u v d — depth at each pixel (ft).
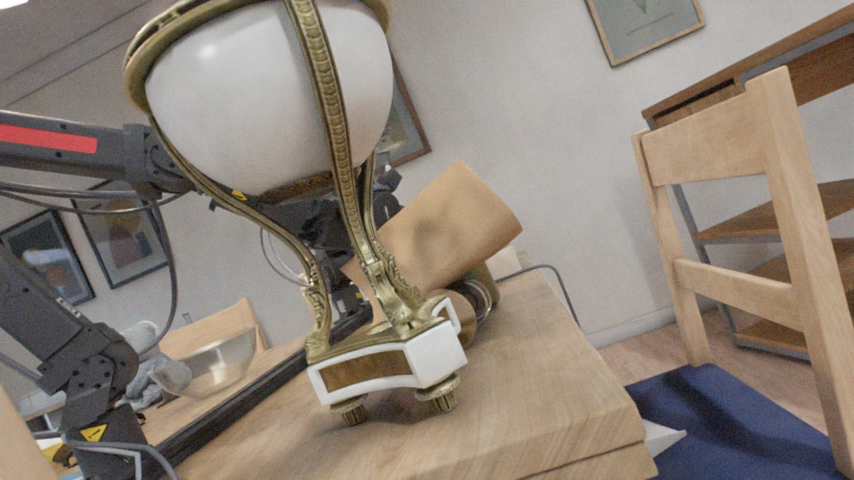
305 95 1.086
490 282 2.175
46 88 8.865
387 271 1.457
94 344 1.604
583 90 7.659
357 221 1.240
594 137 7.710
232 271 8.756
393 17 7.926
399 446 1.145
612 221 7.805
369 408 1.511
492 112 7.876
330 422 1.532
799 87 4.687
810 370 5.096
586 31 7.564
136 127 1.727
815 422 4.322
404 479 0.996
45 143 1.633
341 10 1.121
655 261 7.782
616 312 7.944
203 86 1.054
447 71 7.902
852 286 4.750
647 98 7.548
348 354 1.327
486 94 7.859
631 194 7.725
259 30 1.030
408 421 1.275
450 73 7.899
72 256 9.058
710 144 2.019
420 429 1.193
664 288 7.806
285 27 1.043
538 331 1.582
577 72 7.643
